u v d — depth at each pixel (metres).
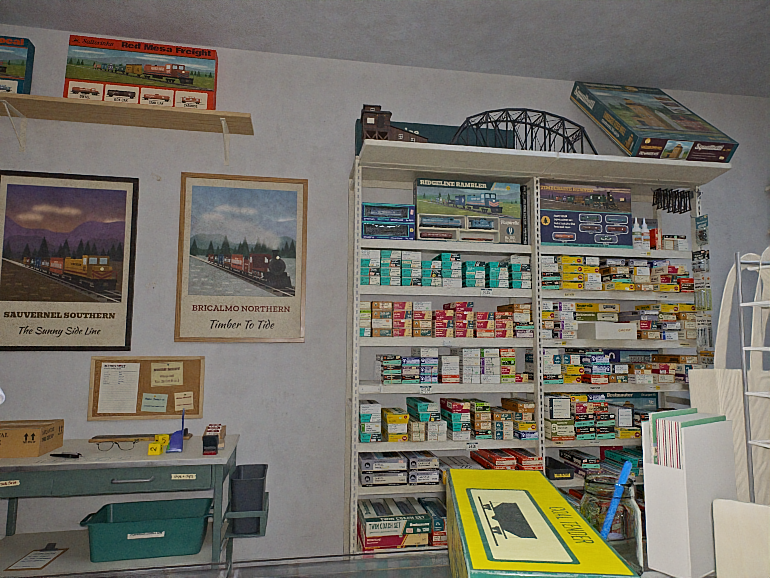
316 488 2.434
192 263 2.424
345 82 2.629
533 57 2.607
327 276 2.529
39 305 2.303
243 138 2.520
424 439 2.246
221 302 2.430
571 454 2.432
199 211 2.450
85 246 2.355
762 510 0.657
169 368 2.365
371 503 2.297
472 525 0.619
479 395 2.602
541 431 2.314
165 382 2.357
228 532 2.036
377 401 2.516
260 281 2.468
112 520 2.114
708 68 2.715
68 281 2.331
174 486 1.882
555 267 2.411
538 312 2.361
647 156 2.304
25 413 2.263
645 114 2.480
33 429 1.924
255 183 2.505
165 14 2.292
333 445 2.464
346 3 2.201
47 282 2.317
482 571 0.498
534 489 0.771
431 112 2.691
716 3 2.202
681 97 2.944
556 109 2.811
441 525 2.145
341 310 2.525
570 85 2.837
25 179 2.339
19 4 2.246
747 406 0.861
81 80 2.324
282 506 2.402
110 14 2.300
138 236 2.402
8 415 2.252
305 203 2.526
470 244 2.374
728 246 2.911
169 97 2.375
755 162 2.987
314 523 2.419
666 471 0.775
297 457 2.432
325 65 2.620
